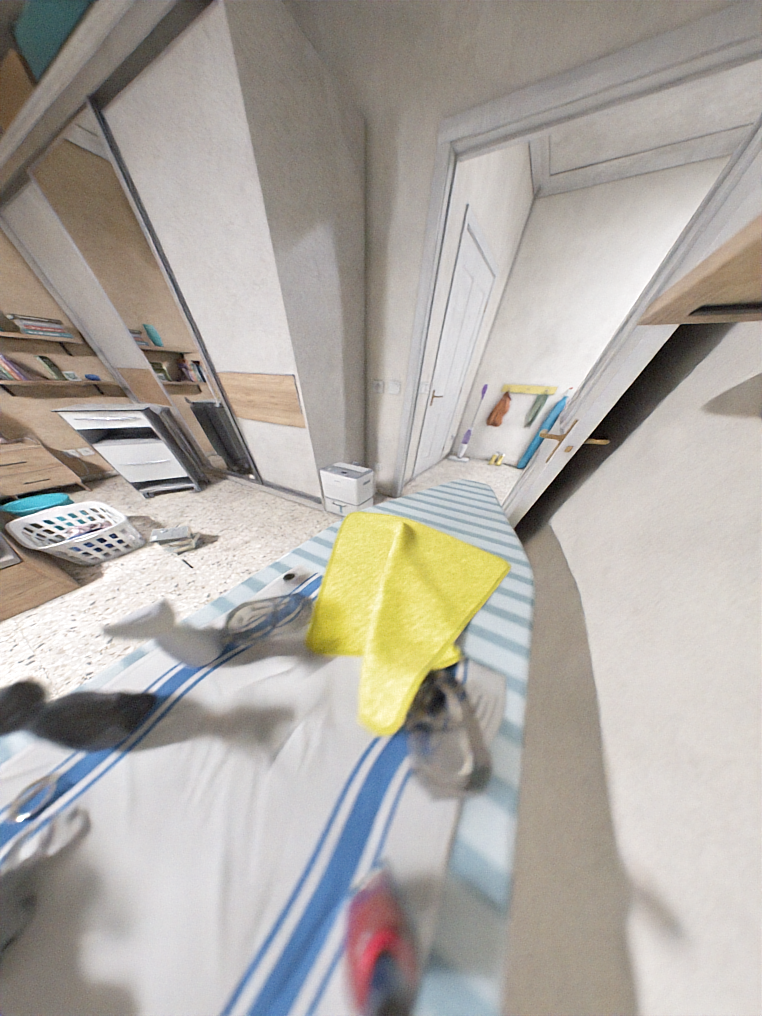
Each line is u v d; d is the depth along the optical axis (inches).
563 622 16.60
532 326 87.07
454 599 11.54
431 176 34.82
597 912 7.06
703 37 22.08
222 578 49.42
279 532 64.43
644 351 17.05
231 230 34.54
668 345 26.11
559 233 71.19
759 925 4.75
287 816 5.73
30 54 33.24
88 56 27.75
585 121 28.27
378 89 32.05
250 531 64.32
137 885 4.90
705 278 6.08
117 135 33.19
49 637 37.45
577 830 8.74
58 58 29.04
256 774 6.31
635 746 8.45
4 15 39.05
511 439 116.83
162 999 3.99
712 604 8.58
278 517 71.10
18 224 54.53
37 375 69.04
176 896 4.78
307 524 68.38
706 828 6.01
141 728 7.03
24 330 61.00
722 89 44.56
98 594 44.81
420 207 37.31
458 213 45.08
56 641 36.95
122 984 4.11
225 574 50.42
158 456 70.11
